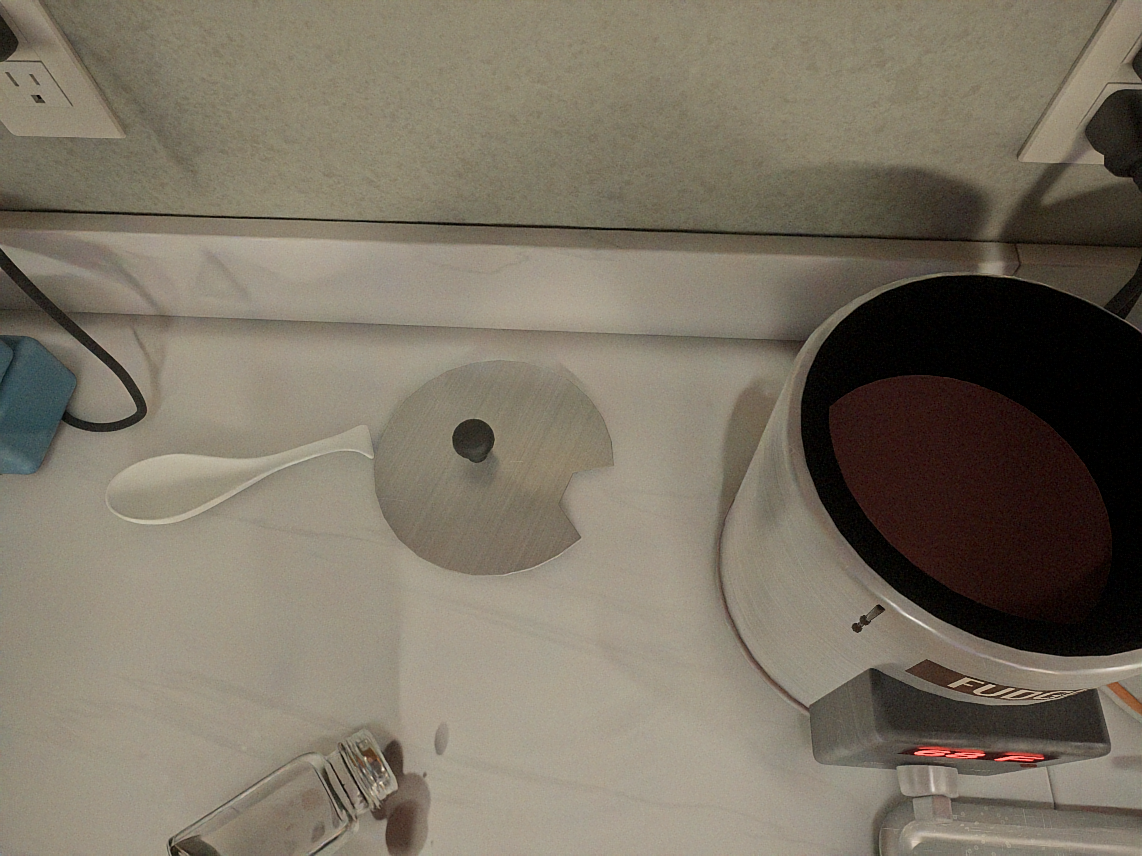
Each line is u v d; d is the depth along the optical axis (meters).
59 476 0.513
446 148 0.441
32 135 0.447
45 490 0.509
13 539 0.493
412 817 0.409
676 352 0.547
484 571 0.465
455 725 0.431
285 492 0.503
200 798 0.416
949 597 0.262
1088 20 0.349
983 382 0.372
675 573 0.469
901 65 0.376
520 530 0.477
